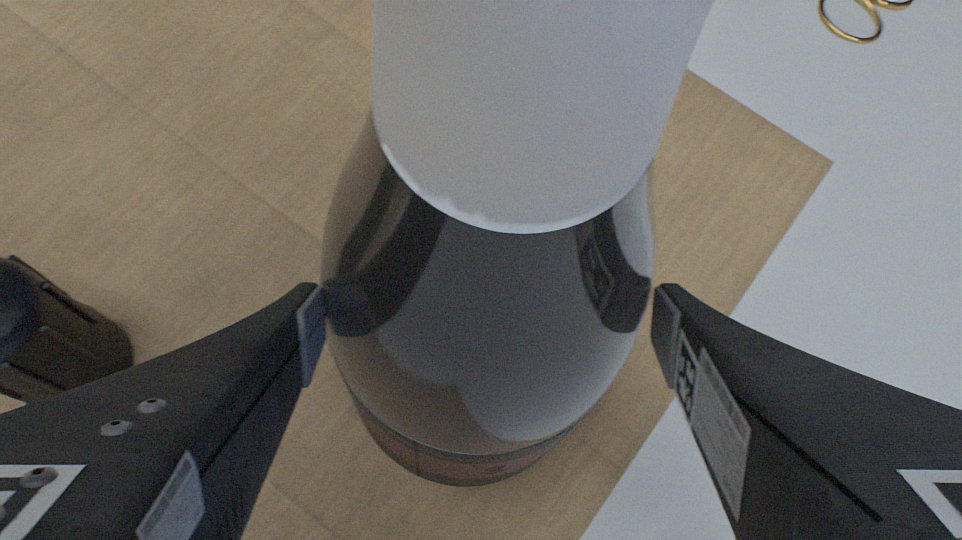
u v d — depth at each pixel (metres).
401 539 0.251
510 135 0.077
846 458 0.081
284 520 0.251
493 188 0.087
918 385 0.282
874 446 0.083
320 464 0.257
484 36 0.064
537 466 0.261
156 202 0.284
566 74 0.067
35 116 0.293
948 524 0.071
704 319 0.127
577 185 0.087
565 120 0.074
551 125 0.075
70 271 0.274
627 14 0.061
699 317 0.128
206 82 0.302
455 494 0.256
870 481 0.077
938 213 0.305
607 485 0.260
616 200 0.096
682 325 0.131
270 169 0.291
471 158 0.083
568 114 0.073
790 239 0.298
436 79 0.074
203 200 0.285
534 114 0.073
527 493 0.258
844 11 0.335
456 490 0.257
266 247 0.281
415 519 0.253
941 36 0.333
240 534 0.104
